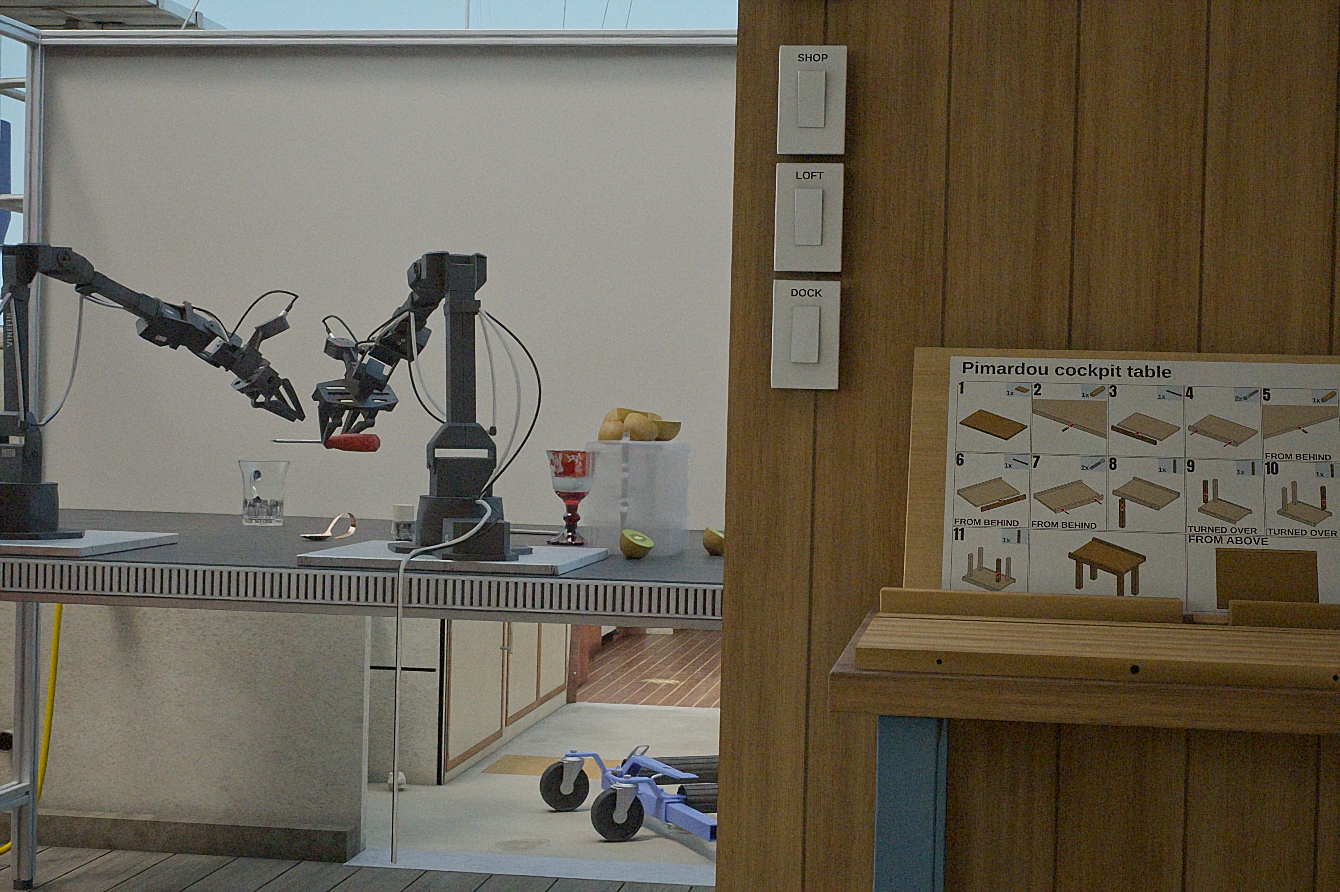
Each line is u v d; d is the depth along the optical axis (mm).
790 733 2503
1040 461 2359
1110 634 2023
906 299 2477
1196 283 2430
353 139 4428
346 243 4433
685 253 4326
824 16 2486
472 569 3098
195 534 3798
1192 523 2306
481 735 6288
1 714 5077
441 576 3061
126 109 4501
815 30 2488
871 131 2480
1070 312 2450
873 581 2487
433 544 3242
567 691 7534
